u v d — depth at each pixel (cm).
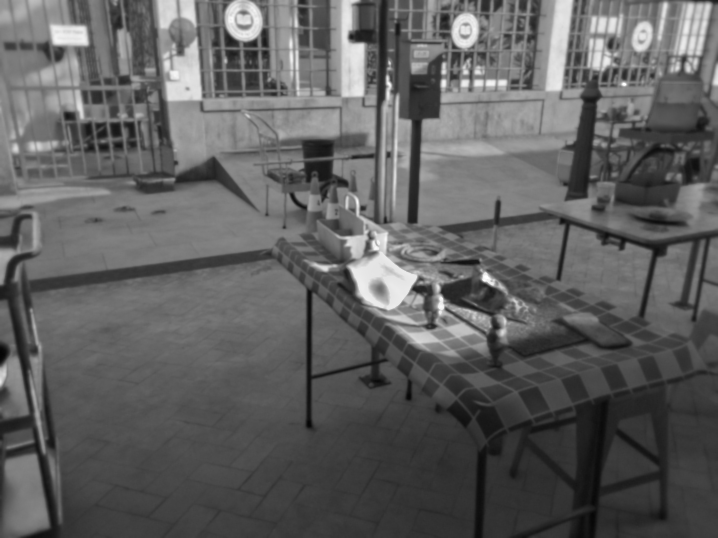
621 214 258.5
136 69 994.1
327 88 736.2
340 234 206.0
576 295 169.1
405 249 207.6
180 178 675.1
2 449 188.2
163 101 667.4
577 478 180.5
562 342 142.3
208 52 845.5
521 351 137.8
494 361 131.6
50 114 857.7
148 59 988.0
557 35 842.6
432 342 142.1
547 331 147.9
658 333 146.6
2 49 583.1
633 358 133.1
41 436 155.7
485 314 157.3
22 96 837.0
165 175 650.1
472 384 123.3
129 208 559.3
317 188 460.3
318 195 461.8
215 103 665.1
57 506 174.5
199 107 661.2
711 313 230.9
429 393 127.3
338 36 714.6
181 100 651.3
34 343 188.1
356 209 199.4
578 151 541.3
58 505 171.9
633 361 132.4
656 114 443.1
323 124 731.4
